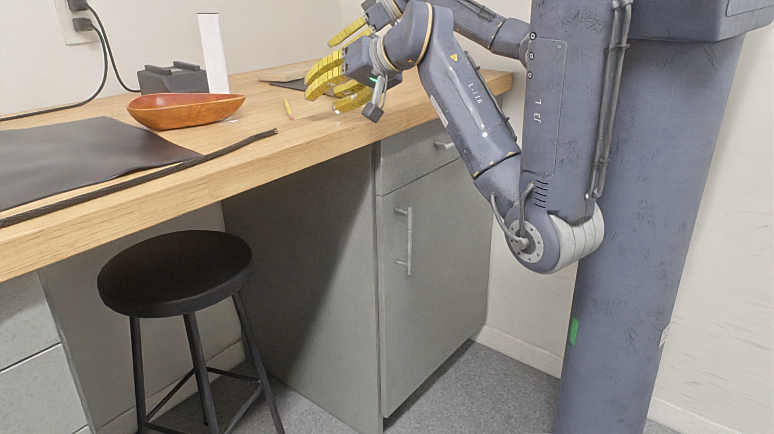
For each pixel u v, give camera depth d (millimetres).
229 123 964
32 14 1056
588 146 604
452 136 765
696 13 584
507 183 706
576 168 614
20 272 577
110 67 1192
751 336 1257
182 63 1159
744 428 1342
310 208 1250
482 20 1205
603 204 787
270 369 1649
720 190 1191
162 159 778
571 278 1499
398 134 1092
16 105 1073
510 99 1429
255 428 1474
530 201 661
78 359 1307
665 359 1408
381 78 843
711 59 655
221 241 1150
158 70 1105
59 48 1106
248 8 1427
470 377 1639
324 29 1658
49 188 682
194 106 910
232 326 1670
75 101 1154
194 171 737
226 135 895
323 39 1665
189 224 1453
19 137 893
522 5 1325
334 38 1285
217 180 743
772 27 1042
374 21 1266
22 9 1042
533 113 608
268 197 1342
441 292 1427
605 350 859
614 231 782
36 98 1096
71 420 693
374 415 1375
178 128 939
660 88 680
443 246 1370
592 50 548
